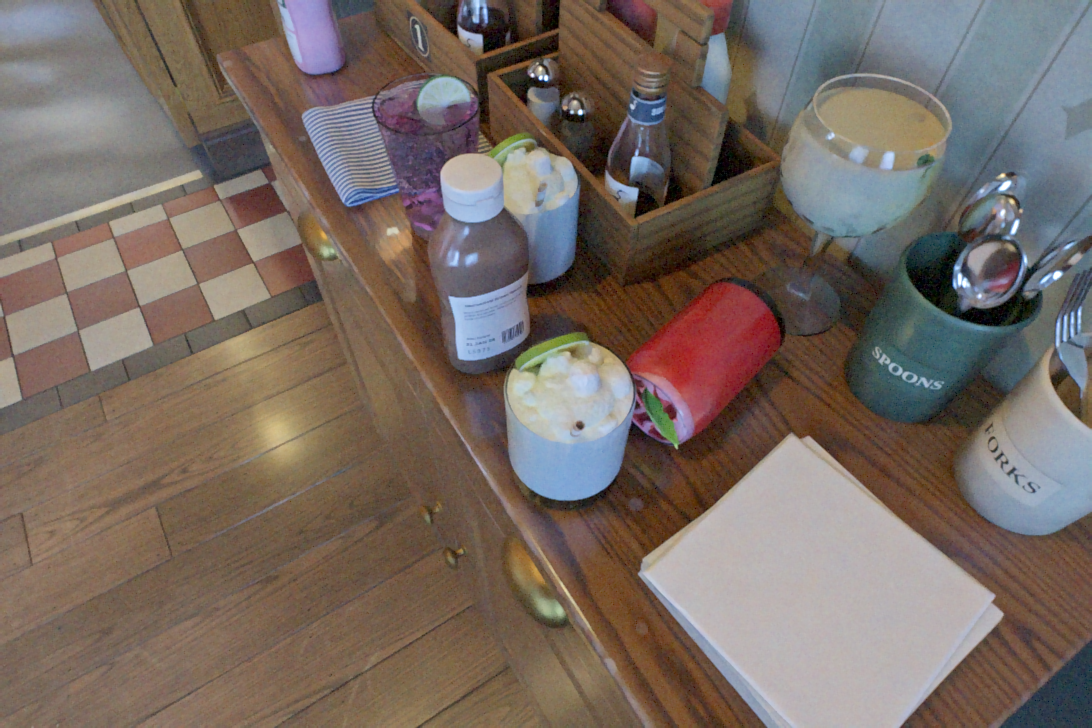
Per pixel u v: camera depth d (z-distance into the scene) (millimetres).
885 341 499
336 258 790
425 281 628
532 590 545
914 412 527
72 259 1907
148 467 1531
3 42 2566
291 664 1291
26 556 1410
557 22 835
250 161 2129
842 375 570
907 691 405
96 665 1287
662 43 766
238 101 1998
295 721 1235
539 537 485
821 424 542
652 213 575
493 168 436
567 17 670
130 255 1918
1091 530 491
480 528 812
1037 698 710
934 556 454
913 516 496
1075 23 429
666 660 437
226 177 2119
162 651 1303
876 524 467
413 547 1427
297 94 801
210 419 1606
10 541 1428
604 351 458
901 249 613
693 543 458
